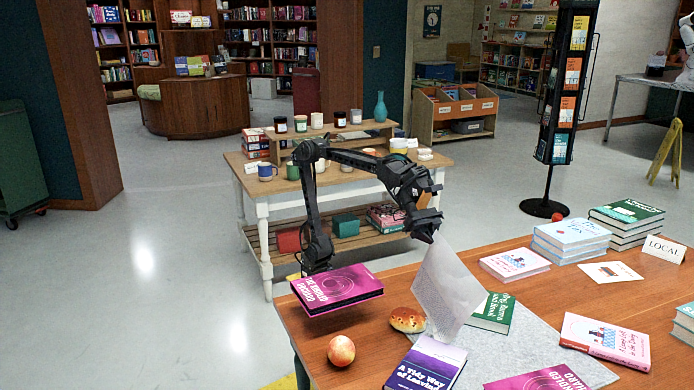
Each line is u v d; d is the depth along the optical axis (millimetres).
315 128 2915
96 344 2461
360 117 3012
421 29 10062
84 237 3601
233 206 4135
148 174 4934
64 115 3747
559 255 1712
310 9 8370
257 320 2639
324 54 4821
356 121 3008
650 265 1710
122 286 2968
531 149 5679
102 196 4148
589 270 1676
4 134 3509
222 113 6181
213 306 2764
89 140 3945
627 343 1277
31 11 3468
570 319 1373
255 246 2989
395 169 1311
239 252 3365
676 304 1488
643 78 5406
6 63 3641
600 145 5818
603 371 1215
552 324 1400
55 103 3729
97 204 4065
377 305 1494
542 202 4004
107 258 3299
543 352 1282
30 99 3732
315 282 1404
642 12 6215
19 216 3695
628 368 1230
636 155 5428
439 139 5830
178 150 5744
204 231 3682
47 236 3621
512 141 6013
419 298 1410
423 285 1362
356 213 3450
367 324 1406
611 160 5263
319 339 1345
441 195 4338
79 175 3943
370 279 1417
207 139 6205
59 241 3542
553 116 3622
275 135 2793
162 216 3949
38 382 2215
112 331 2559
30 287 2965
